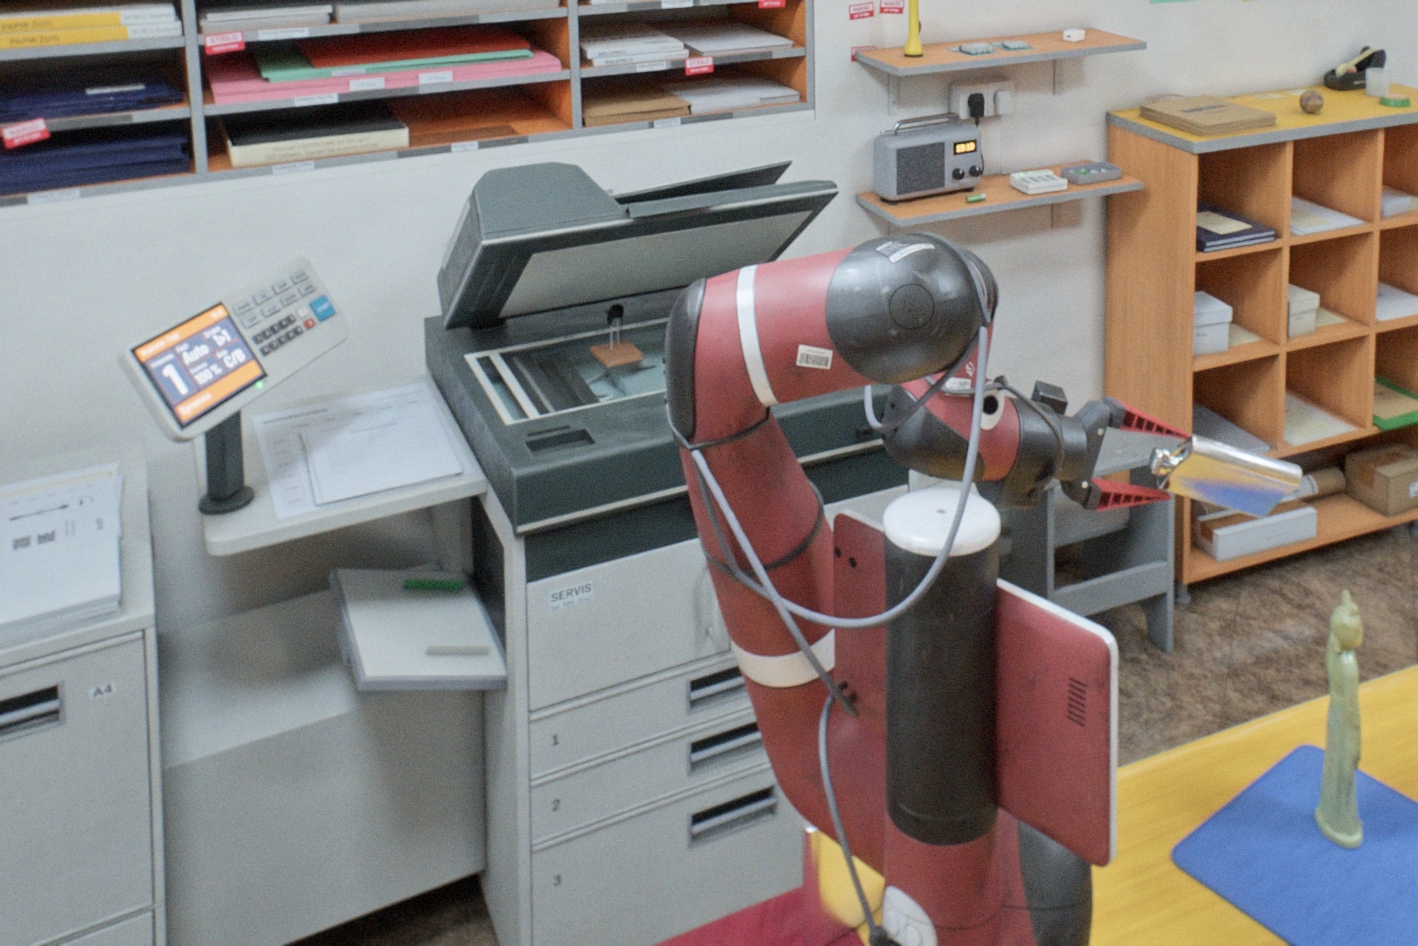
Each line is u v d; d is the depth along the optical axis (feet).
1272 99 12.830
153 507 9.535
